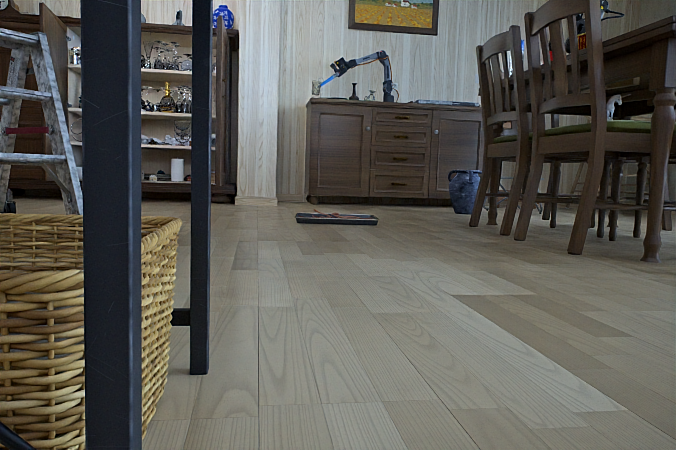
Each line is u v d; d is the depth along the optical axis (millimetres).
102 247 242
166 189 3919
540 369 712
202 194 633
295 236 2098
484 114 2698
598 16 1759
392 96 4412
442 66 4683
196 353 650
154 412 531
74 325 287
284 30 4448
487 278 1348
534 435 528
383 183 4275
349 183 4233
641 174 2444
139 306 262
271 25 3831
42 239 595
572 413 581
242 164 3894
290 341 796
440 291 1177
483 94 2686
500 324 926
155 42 4185
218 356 722
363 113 4189
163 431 512
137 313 257
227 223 2521
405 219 3085
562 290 1230
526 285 1275
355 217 2731
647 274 1485
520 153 2353
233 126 4460
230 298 1050
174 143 4050
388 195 4283
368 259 1588
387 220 2977
